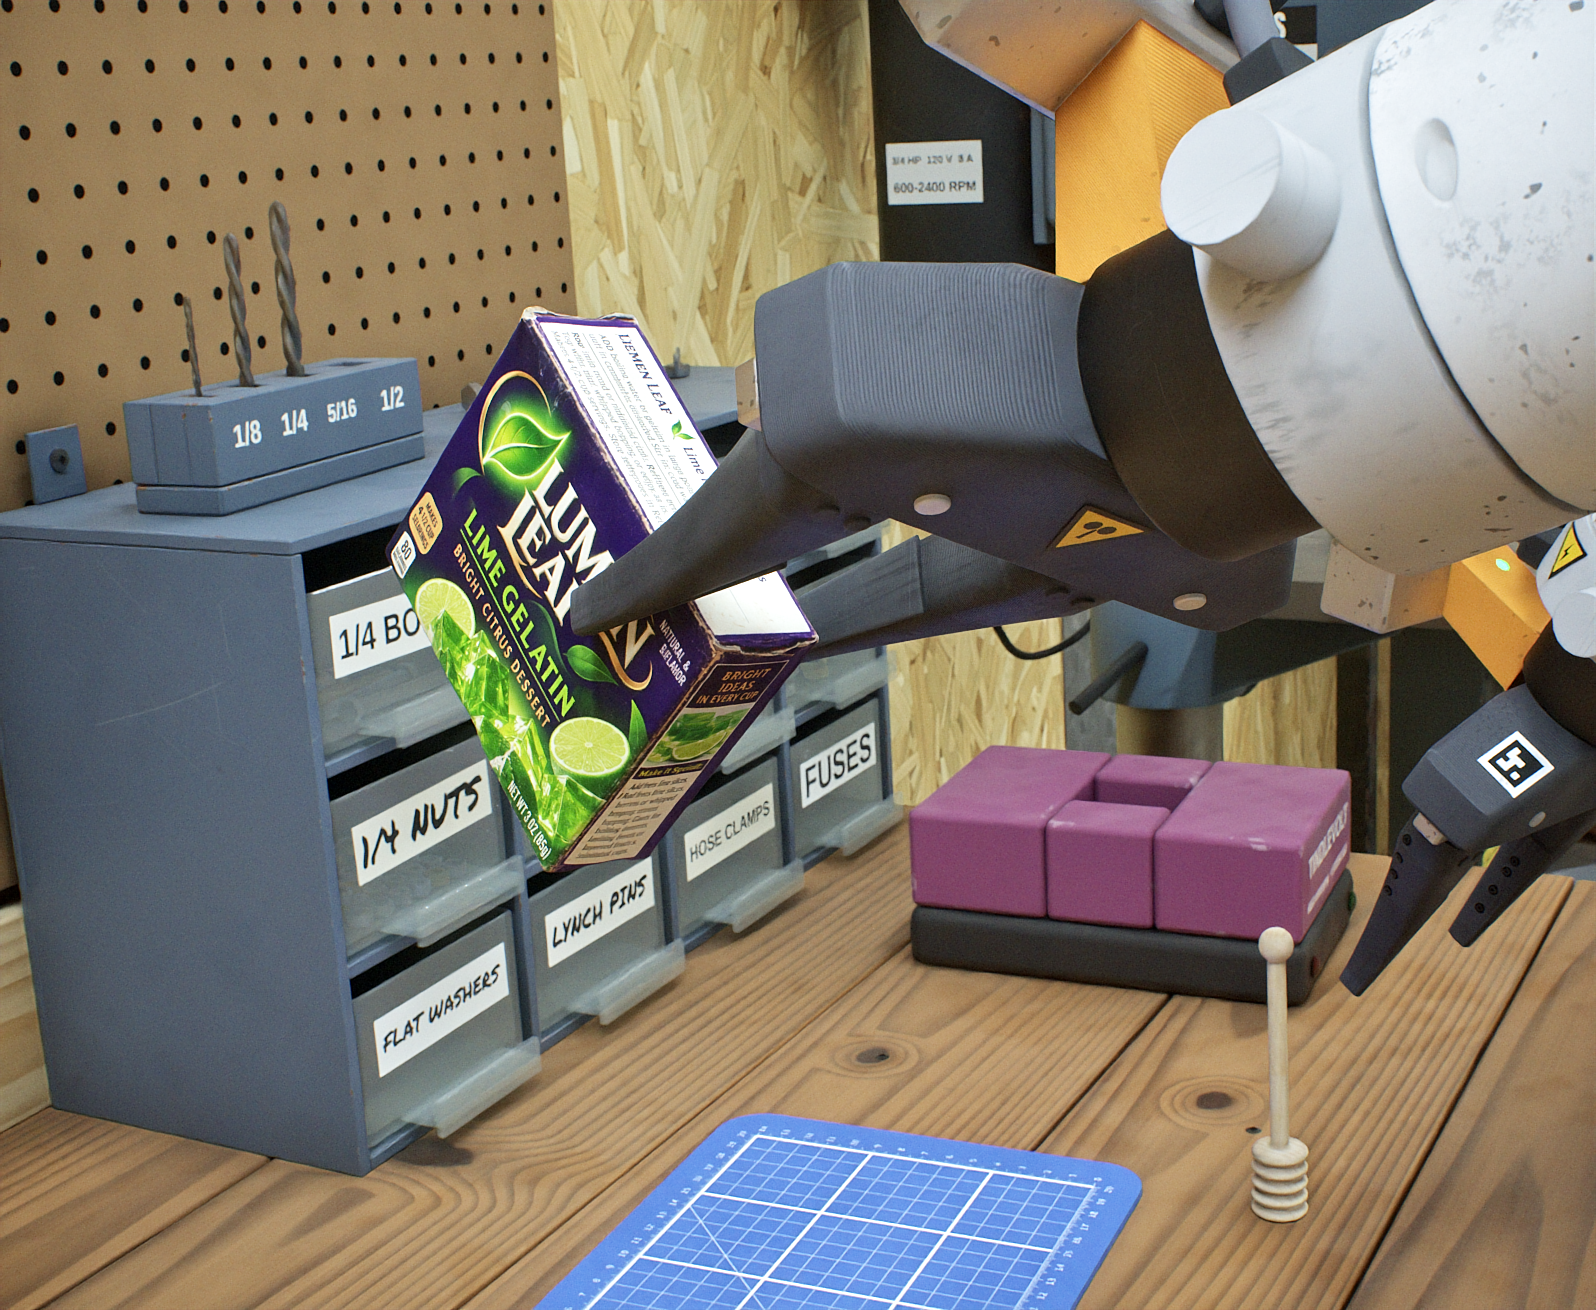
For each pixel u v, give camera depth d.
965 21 0.344
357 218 1.109
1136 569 0.371
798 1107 0.926
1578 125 0.272
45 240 0.935
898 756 1.764
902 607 0.411
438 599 0.461
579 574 0.425
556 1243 0.826
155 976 0.912
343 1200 0.868
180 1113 0.926
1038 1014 1.005
